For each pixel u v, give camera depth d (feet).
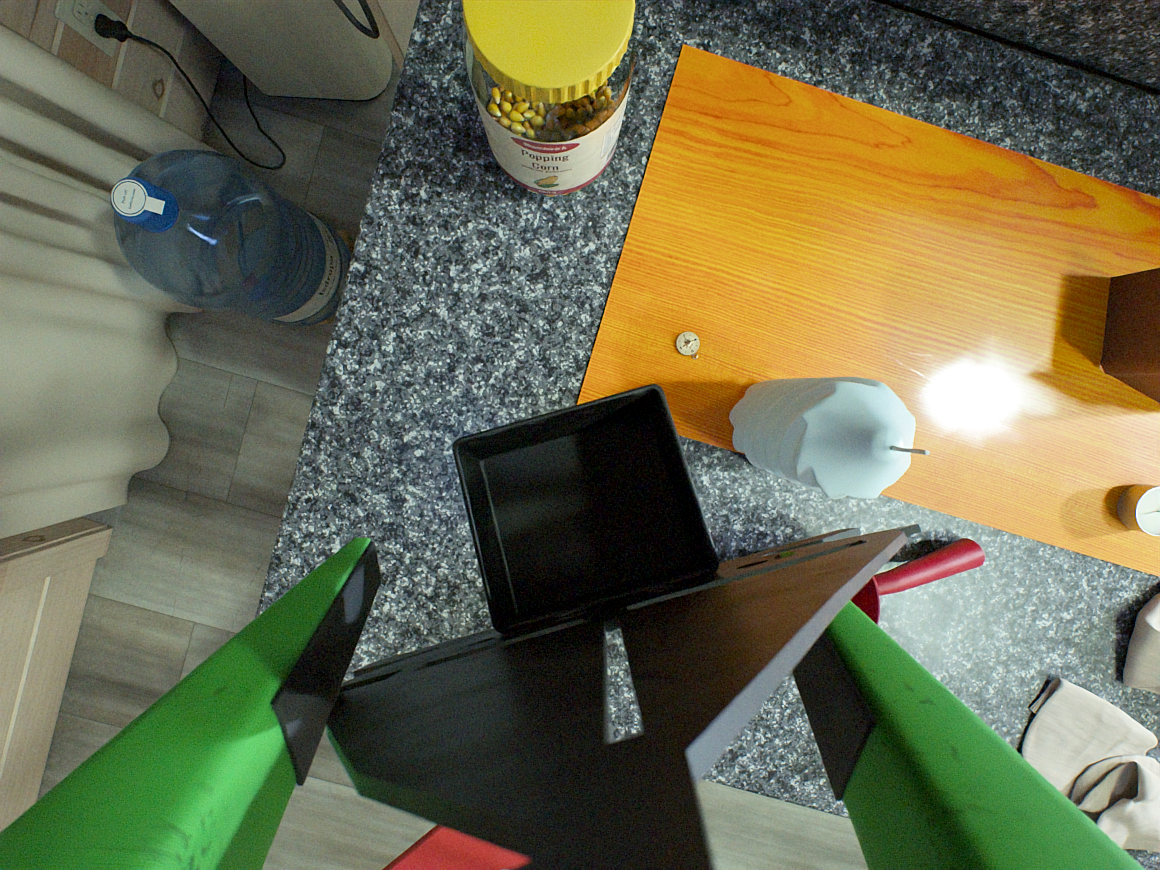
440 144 1.342
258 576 4.403
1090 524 1.435
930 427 1.409
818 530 1.425
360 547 0.440
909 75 1.358
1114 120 1.377
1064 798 0.269
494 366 1.379
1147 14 1.192
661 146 1.349
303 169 4.214
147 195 2.446
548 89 0.865
